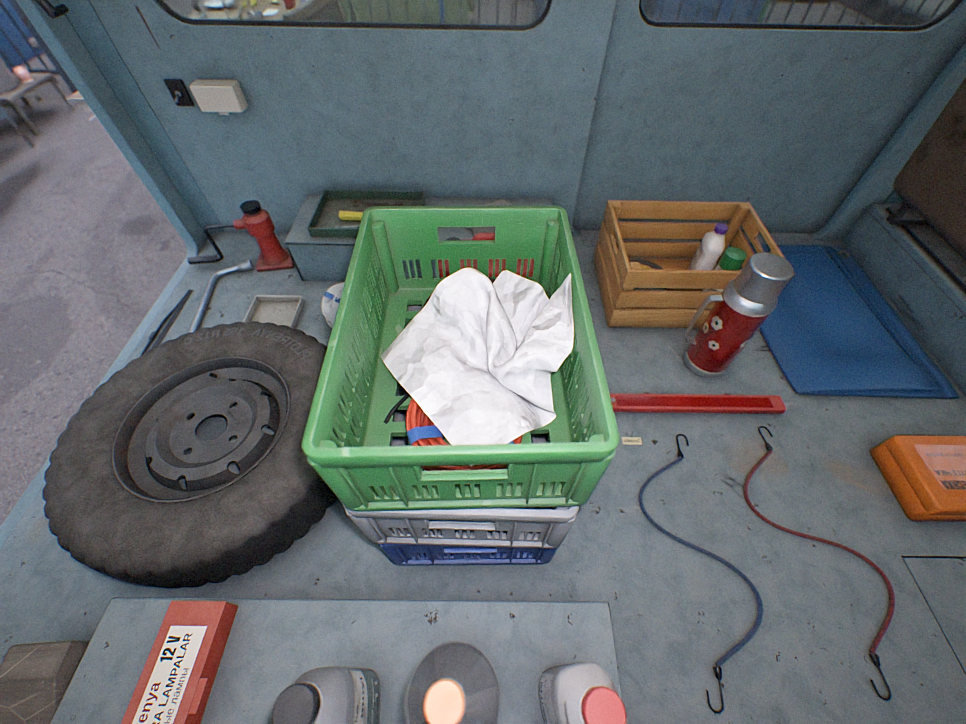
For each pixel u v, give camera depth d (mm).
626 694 682
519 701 566
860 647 725
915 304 1166
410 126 1134
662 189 1323
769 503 874
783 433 973
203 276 1270
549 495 501
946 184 1001
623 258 1031
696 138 1197
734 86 1091
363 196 1271
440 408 548
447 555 752
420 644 603
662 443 954
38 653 635
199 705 546
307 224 1203
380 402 601
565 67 1021
